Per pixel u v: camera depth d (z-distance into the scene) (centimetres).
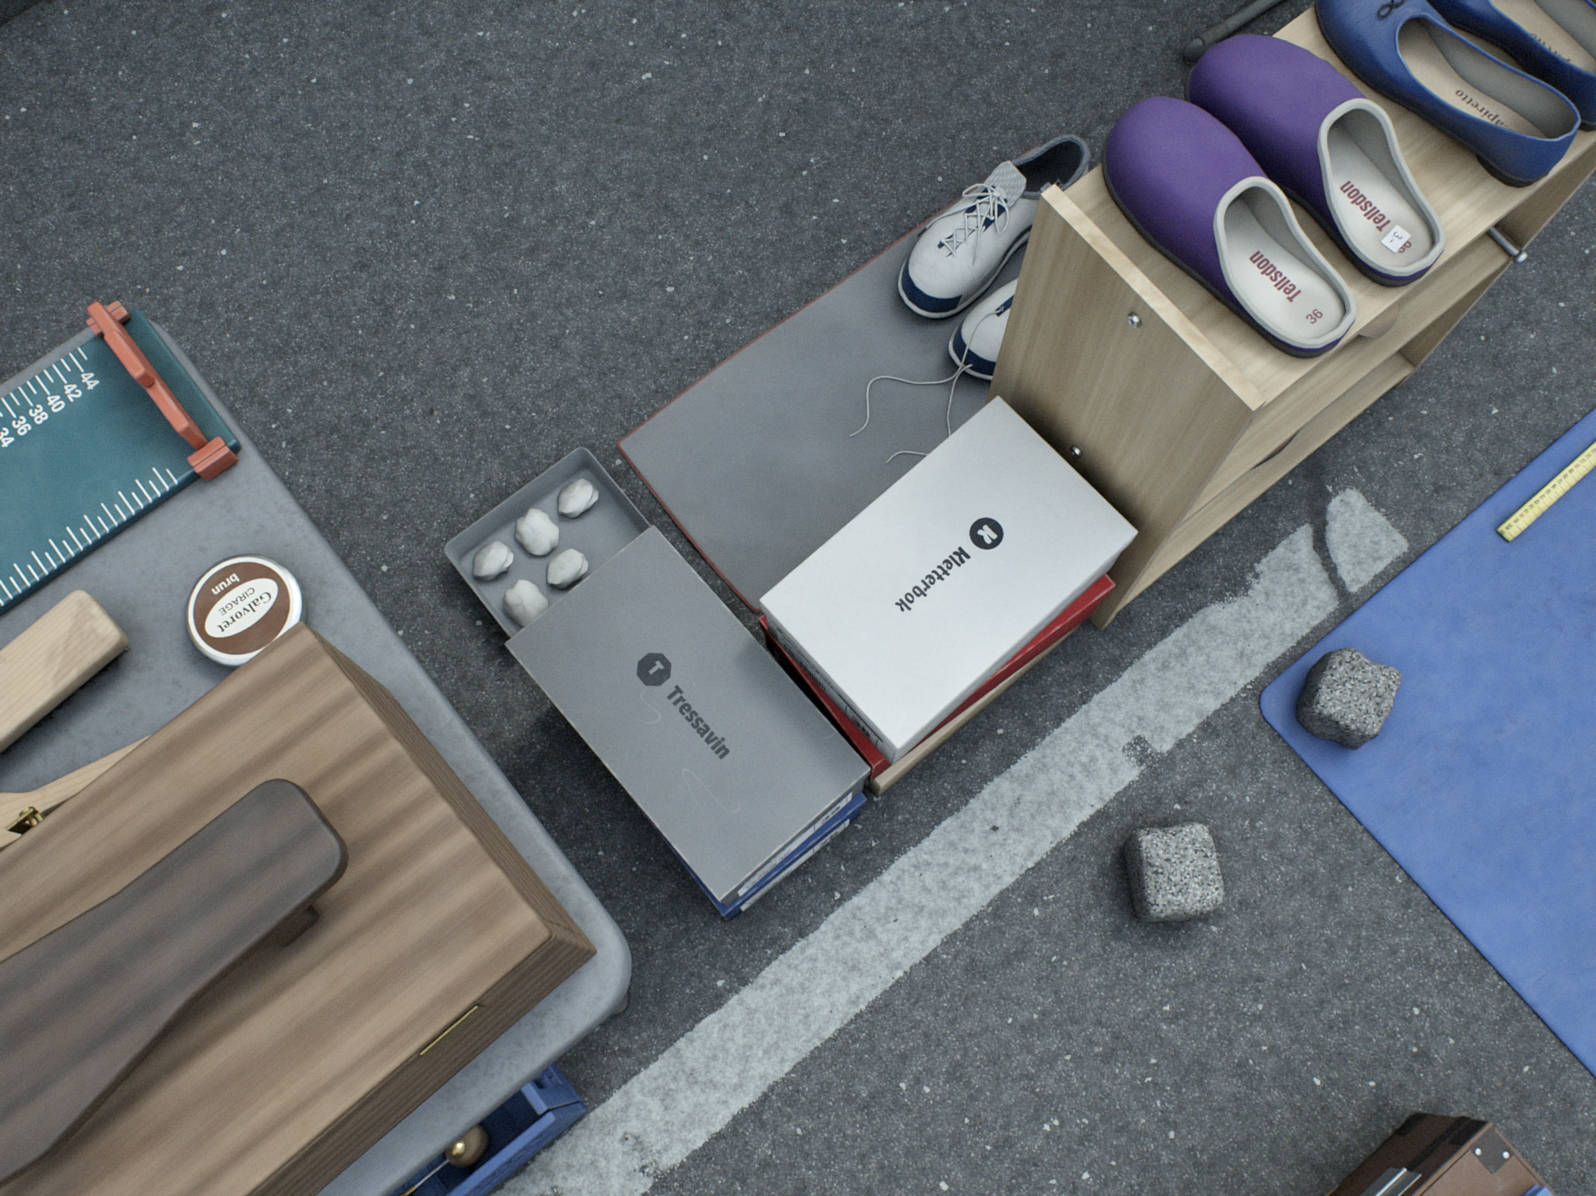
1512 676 165.9
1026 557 136.7
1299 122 111.5
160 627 95.2
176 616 95.4
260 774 75.8
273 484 98.0
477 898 73.8
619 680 142.1
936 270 174.6
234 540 96.8
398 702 93.5
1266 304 112.9
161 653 94.7
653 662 142.5
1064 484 138.7
